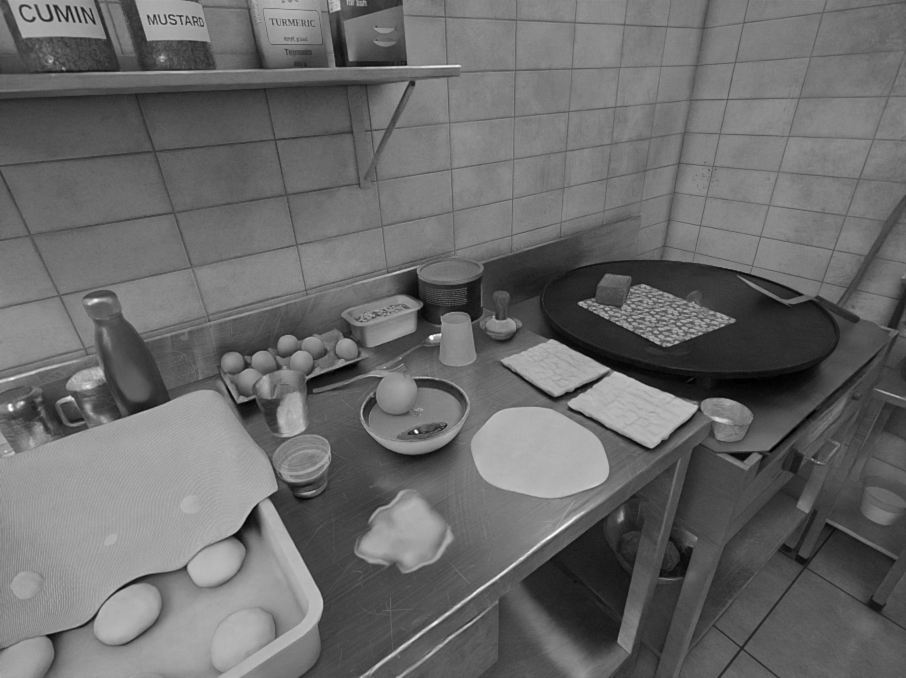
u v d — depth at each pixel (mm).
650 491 937
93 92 590
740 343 990
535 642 1082
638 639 1036
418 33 945
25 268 723
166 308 859
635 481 652
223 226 864
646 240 1705
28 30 489
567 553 1323
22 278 725
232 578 533
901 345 1307
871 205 1267
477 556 548
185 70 594
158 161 772
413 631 475
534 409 787
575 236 1412
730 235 1585
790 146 1372
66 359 797
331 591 517
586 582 1243
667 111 1504
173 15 559
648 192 1604
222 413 688
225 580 519
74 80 491
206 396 731
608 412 753
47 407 741
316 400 846
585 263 1489
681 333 1034
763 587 1404
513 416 773
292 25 739
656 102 1456
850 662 1215
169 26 561
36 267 730
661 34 1358
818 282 1421
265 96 828
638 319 1105
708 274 1345
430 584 519
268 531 537
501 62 1082
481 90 1078
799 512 1409
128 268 801
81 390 734
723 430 795
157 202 791
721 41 1431
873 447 1405
